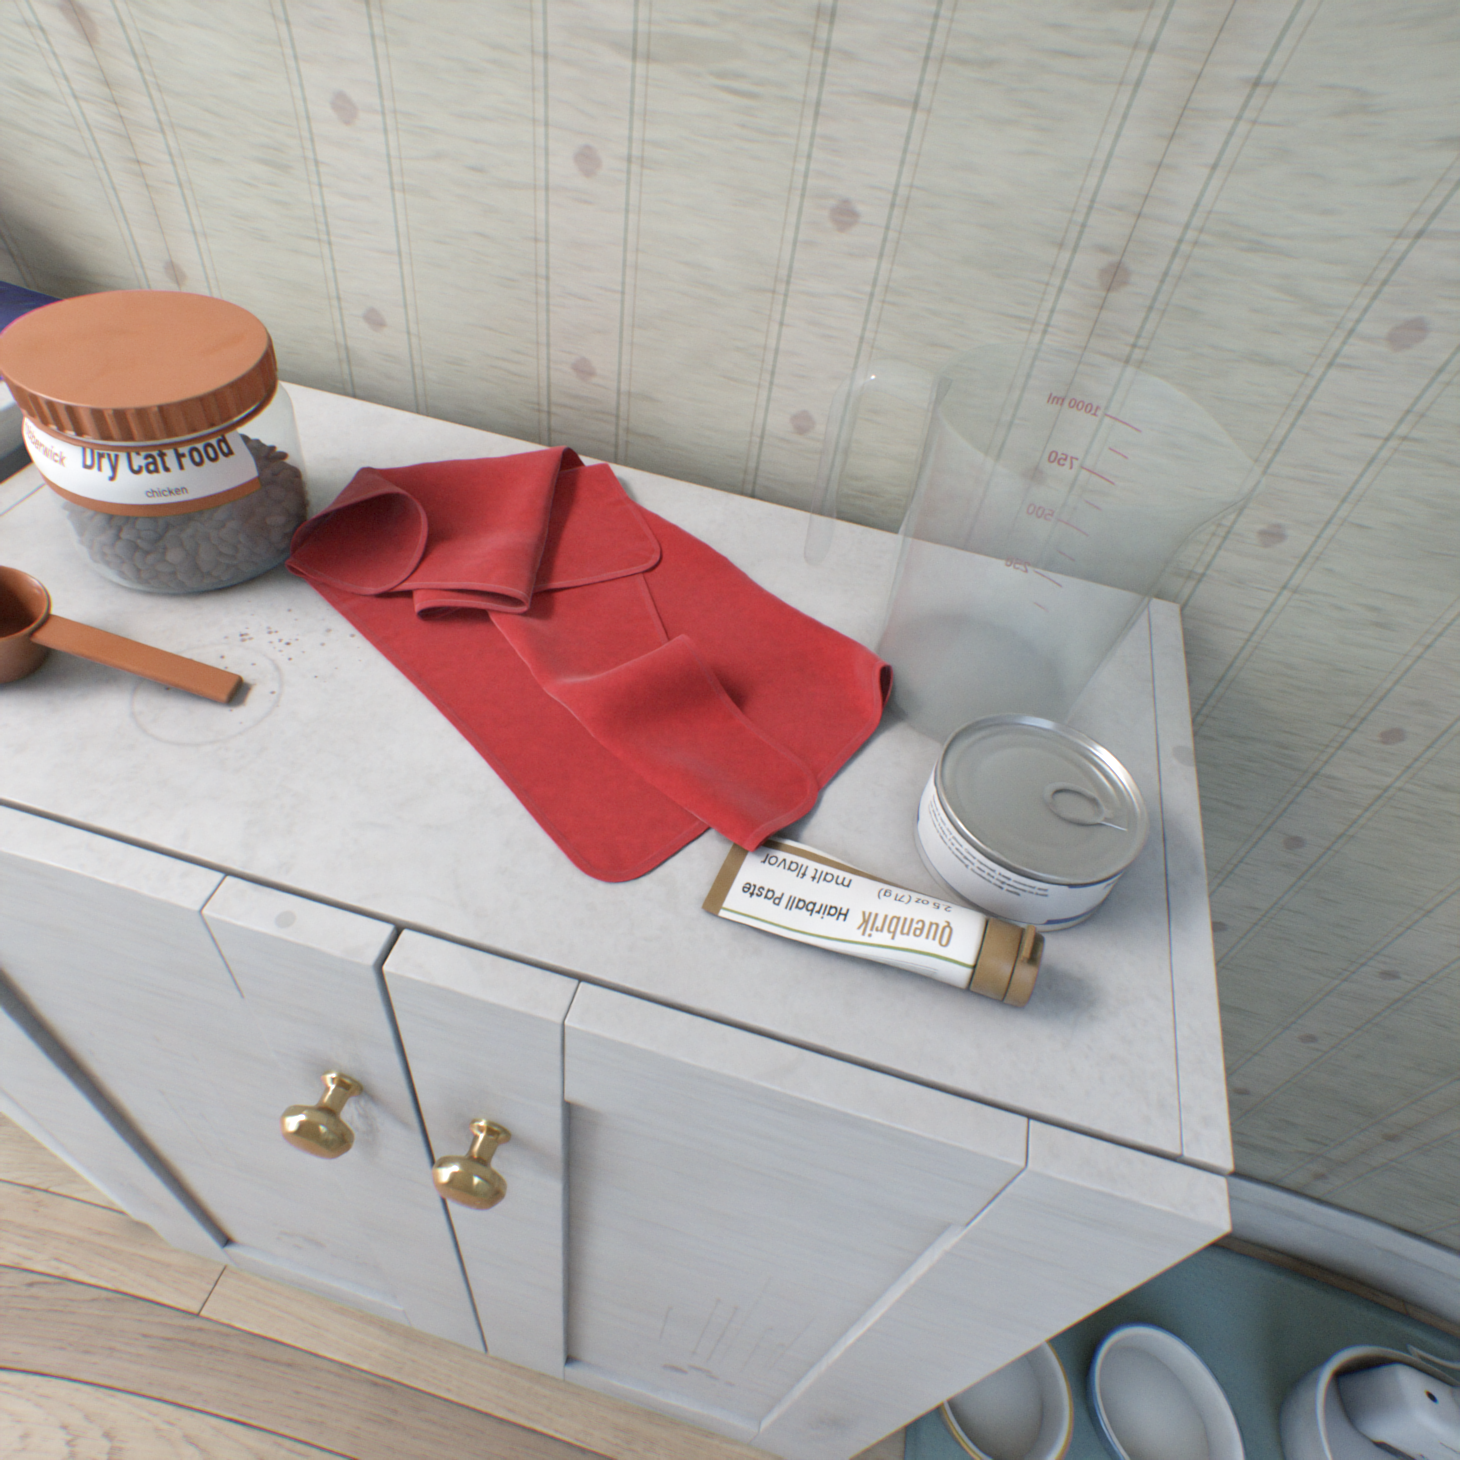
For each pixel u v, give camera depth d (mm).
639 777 427
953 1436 926
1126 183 433
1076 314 477
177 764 407
